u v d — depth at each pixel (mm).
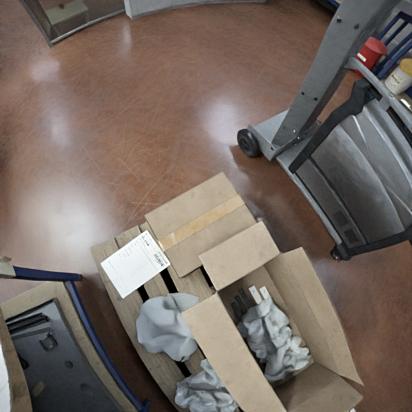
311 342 918
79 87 1639
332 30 523
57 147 1467
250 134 1297
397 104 554
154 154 1454
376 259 1278
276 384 928
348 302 1200
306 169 1155
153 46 1789
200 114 1552
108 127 1513
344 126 774
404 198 632
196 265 912
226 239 944
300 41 1931
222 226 959
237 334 764
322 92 850
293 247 1302
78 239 1288
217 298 802
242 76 1679
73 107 1574
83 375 899
